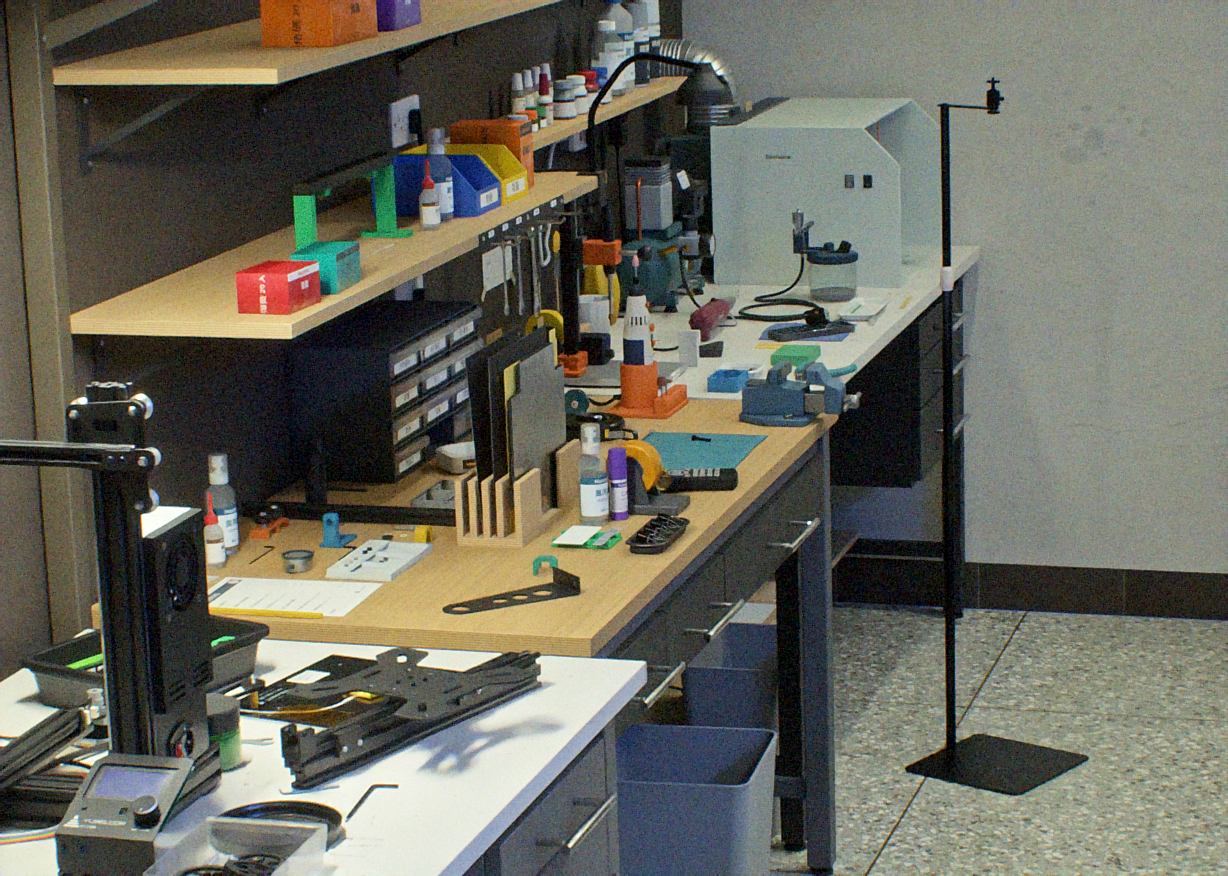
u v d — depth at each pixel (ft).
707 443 14.903
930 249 20.148
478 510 13.185
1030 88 20.039
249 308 12.155
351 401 14.335
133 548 9.573
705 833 14.523
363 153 15.241
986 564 20.843
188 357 13.370
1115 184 20.011
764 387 15.334
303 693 10.535
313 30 12.474
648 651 12.693
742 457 14.598
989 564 20.837
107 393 9.480
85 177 12.374
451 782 10.202
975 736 18.232
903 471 19.220
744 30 20.525
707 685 16.537
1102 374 20.315
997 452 20.646
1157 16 19.690
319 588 12.604
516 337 13.674
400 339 14.455
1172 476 20.325
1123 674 19.371
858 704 18.980
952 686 17.850
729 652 17.347
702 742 15.308
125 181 12.722
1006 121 20.134
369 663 11.528
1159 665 19.527
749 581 14.256
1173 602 20.511
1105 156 19.990
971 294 20.461
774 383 15.290
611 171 19.218
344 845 9.649
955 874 16.097
